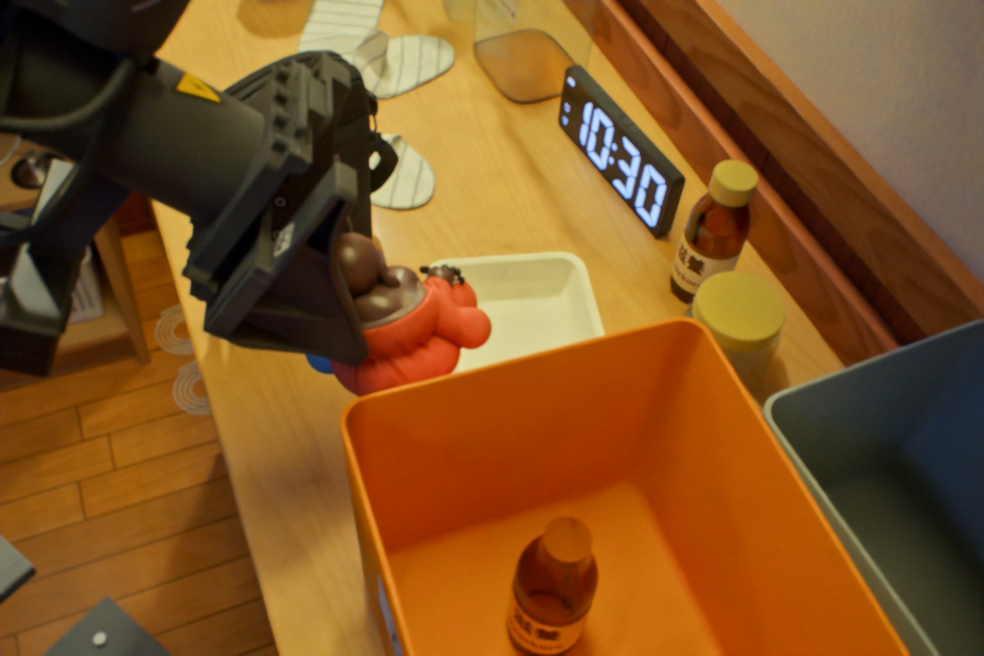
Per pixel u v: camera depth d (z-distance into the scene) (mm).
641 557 596
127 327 1626
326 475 622
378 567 428
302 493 612
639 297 737
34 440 1590
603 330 683
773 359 708
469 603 570
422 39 923
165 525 1512
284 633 555
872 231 647
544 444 554
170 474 1568
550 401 520
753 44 734
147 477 1562
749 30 742
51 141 383
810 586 454
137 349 1665
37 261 429
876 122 641
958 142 582
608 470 609
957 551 614
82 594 1433
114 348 1684
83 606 1422
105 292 1670
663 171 736
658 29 850
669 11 808
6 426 1603
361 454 491
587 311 696
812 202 714
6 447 1579
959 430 593
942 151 595
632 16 886
